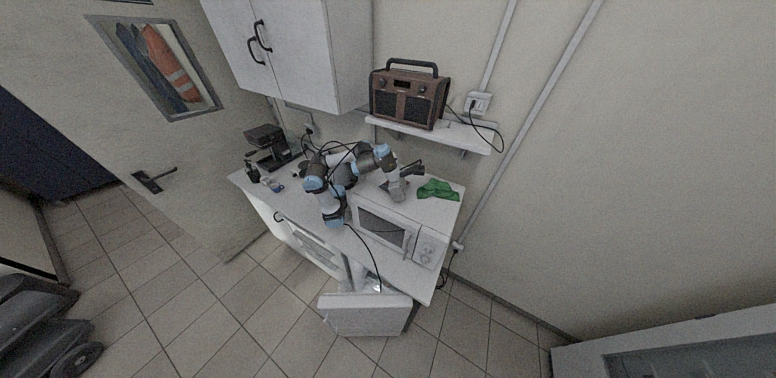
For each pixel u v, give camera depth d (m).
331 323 0.975
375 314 0.867
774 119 0.459
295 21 0.650
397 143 1.103
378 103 0.799
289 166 1.385
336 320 0.931
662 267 0.766
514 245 1.091
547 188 0.819
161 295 1.437
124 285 1.481
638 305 0.913
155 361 1.159
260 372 1.140
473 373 1.174
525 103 0.689
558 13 0.534
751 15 0.404
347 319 0.922
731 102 0.475
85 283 1.481
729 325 0.584
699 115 0.511
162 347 1.210
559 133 0.689
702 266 0.697
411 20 0.723
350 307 0.787
